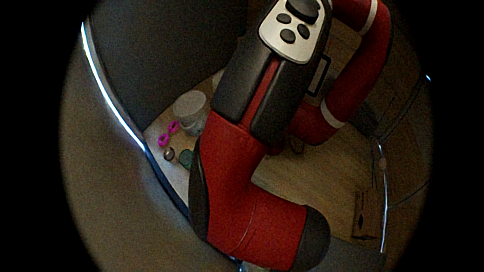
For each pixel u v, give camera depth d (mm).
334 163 680
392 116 564
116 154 215
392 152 526
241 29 1201
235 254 75
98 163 97
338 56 823
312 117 348
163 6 371
